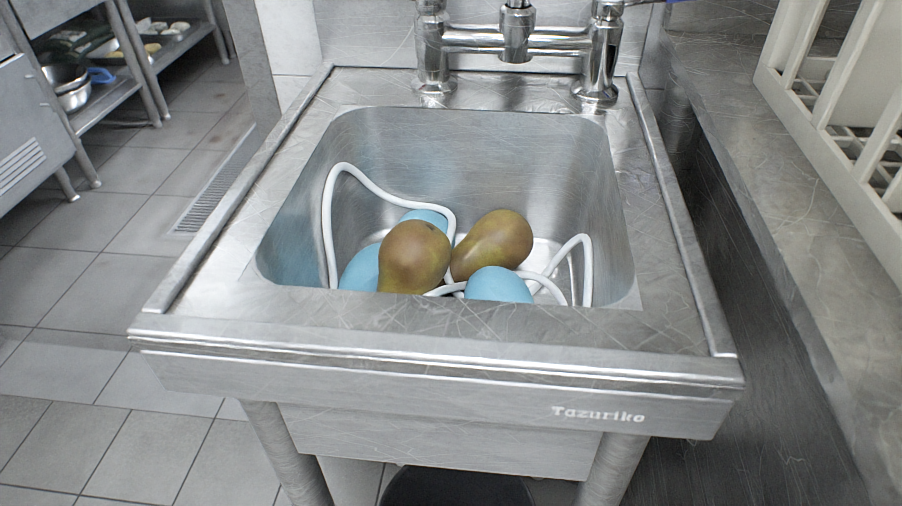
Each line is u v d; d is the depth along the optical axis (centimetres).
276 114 65.0
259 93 63.4
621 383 28.1
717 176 52.0
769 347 39.8
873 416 20.5
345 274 49.4
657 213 38.4
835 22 49.6
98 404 120.8
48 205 178.7
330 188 47.6
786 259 27.3
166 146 206.8
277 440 43.2
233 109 229.3
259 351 29.7
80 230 168.4
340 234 52.6
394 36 55.5
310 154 44.8
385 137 53.5
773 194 31.5
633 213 38.4
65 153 168.2
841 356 22.6
